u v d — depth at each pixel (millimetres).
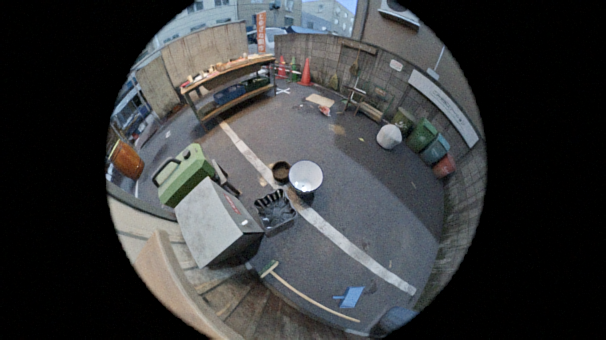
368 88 1831
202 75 998
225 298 253
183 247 318
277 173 1150
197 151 578
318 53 1949
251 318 215
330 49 1700
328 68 2118
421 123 1141
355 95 2171
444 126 901
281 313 359
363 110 1877
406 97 1321
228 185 838
